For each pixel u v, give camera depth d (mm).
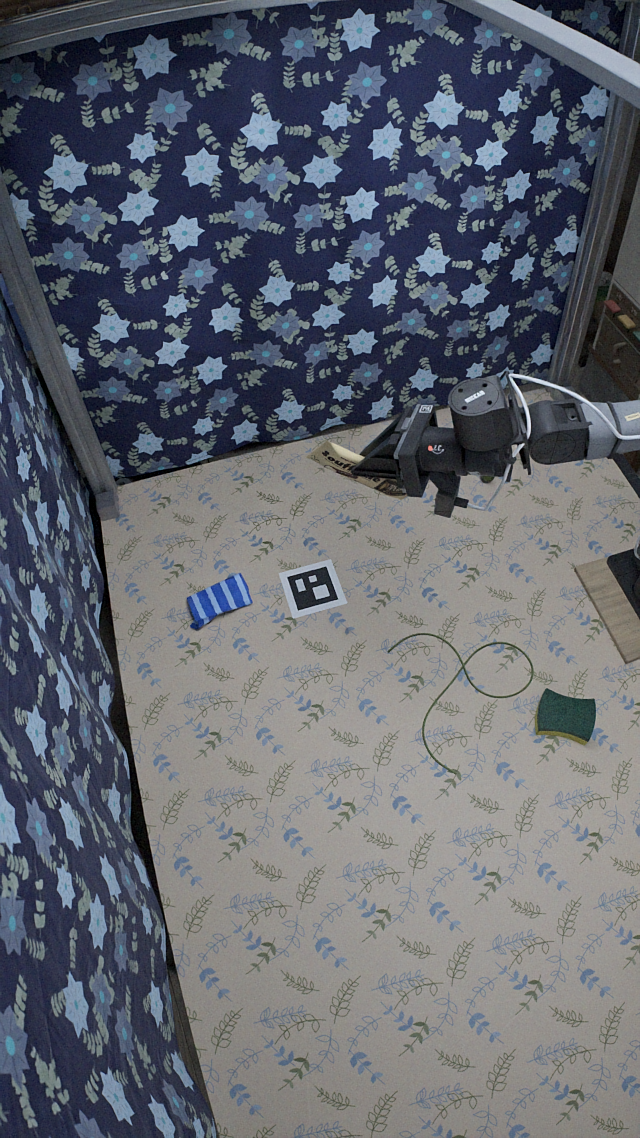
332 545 1237
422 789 985
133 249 961
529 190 1071
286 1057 775
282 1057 775
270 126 876
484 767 1000
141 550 1241
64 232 903
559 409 804
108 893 692
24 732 641
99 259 955
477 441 779
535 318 1324
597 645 1109
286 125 883
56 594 880
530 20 465
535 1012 796
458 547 1228
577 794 969
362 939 864
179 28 732
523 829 944
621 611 1132
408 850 934
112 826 847
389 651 1112
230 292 1090
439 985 825
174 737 1038
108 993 610
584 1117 709
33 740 661
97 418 1210
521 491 1298
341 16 767
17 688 649
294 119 880
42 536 923
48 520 964
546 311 1316
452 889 899
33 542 826
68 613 918
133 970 710
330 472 1335
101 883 682
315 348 1230
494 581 1186
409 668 1097
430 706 1056
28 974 460
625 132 963
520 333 1345
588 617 1140
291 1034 792
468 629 1134
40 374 2413
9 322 955
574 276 1216
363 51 814
